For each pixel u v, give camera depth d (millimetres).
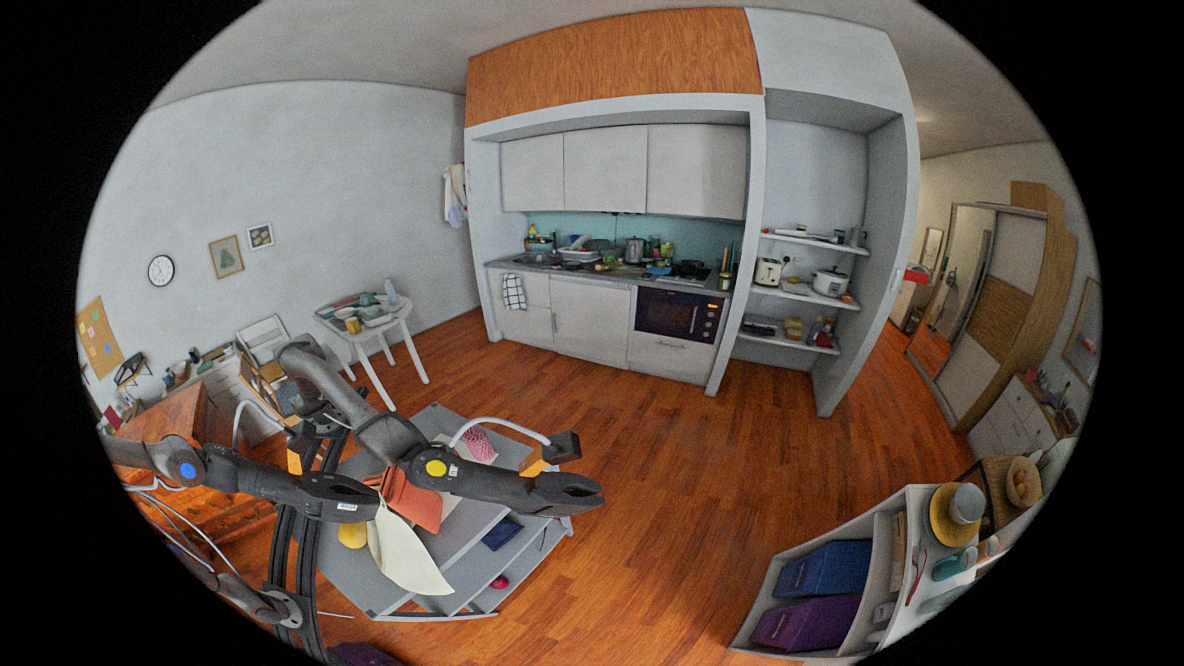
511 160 2058
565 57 1190
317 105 1114
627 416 1781
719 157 1457
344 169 1651
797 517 911
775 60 764
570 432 341
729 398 1898
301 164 1309
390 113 1712
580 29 1020
